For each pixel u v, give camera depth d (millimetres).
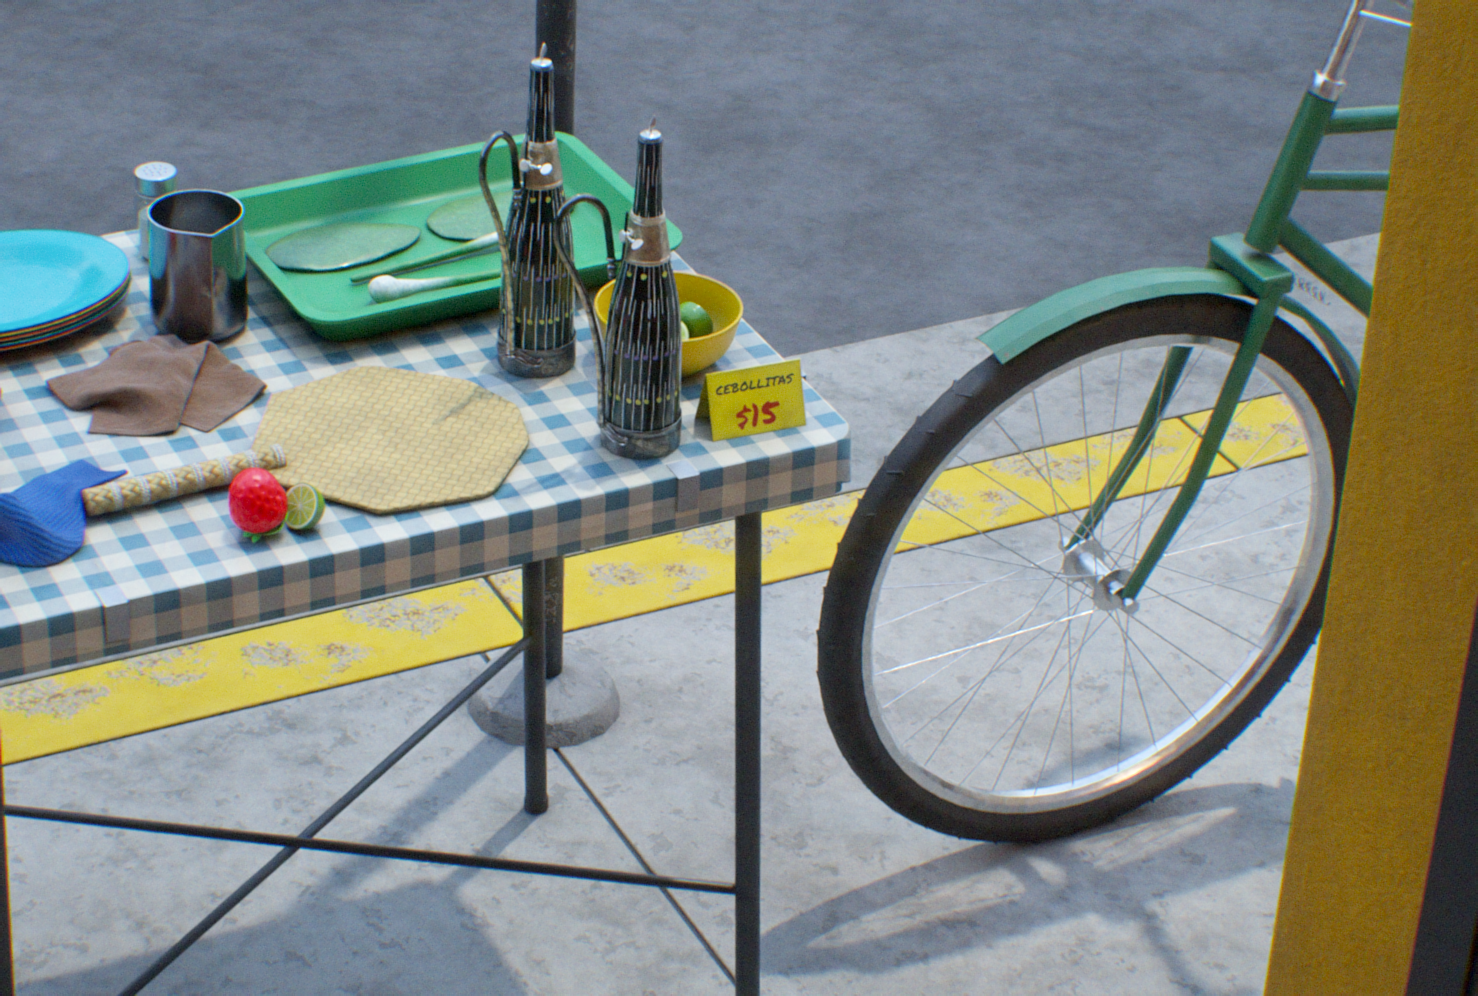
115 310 3291
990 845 3930
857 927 3797
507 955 3735
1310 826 1731
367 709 4110
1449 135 1516
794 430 3146
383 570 2976
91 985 3666
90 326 3263
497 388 3191
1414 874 1656
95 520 2977
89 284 3270
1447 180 1524
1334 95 3582
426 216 3467
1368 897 1696
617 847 3903
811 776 4029
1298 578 3929
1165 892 3867
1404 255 1564
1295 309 3699
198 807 3936
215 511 2996
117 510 2982
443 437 3102
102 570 2912
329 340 3256
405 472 3047
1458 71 1501
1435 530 1585
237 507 2940
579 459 3090
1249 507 4565
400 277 3358
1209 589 4394
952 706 4158
